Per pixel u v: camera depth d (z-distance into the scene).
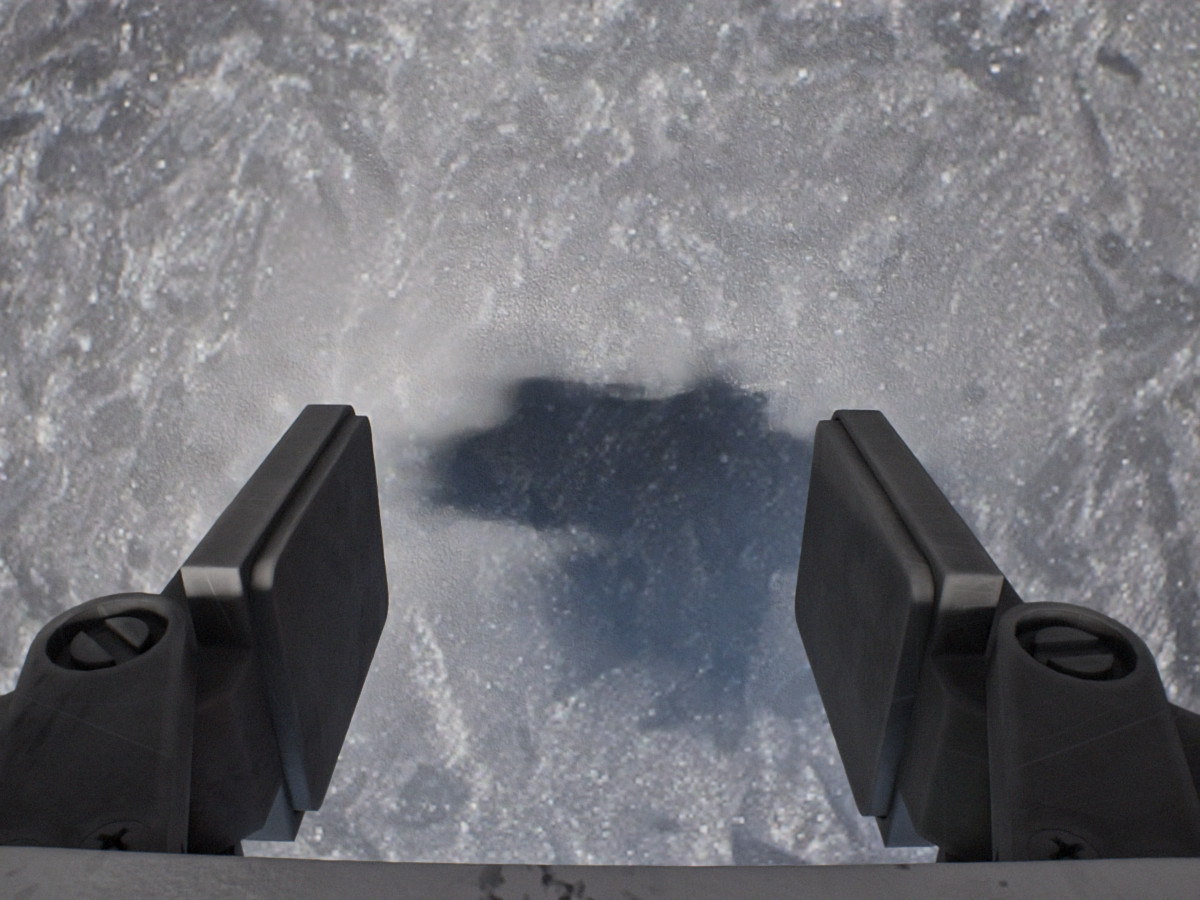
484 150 0.175
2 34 0.173
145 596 0.073
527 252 0.178
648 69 0.172
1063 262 0.176
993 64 0.171
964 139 0.173
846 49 0.171
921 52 0.171
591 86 0.173
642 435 0.182
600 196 0.176
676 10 0.171
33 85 0.175
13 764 0.055
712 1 0.170
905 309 0.178
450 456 0.184
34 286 0.180
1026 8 0.169
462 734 0.192
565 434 0.183
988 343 0.178
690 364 0.180
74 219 0.178
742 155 0.174
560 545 0.186
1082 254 0.175
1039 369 0.179
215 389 0.183
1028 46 0.170
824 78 0.172
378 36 0.172
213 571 0.073
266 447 0.184
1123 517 0.183
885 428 0.101
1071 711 0.061
